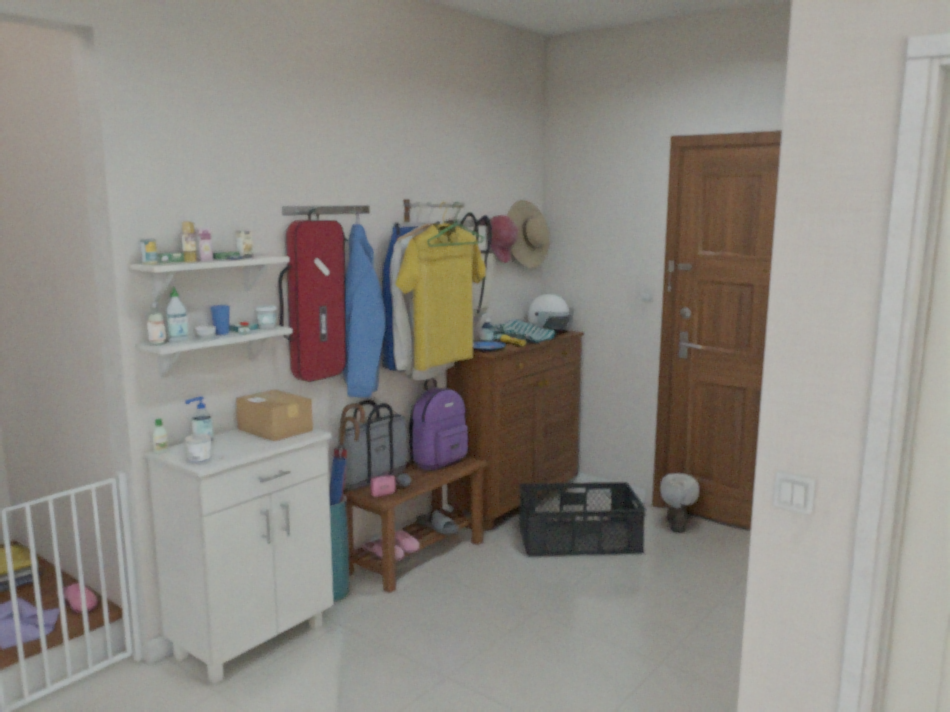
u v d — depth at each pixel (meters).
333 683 2.947
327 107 3.414
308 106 3.334
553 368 4.519
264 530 2.975
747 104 3.963
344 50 3.449
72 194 2.870
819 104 1.353
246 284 3.196
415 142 3.870
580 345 4.728
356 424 3.326
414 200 3.916
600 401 4.773
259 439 3.082
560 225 4.757
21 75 2.976
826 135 1.354
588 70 4.482
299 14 3.240
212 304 3.090
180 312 2.891
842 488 1.428
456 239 3.776
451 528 3.984
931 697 1.468
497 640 3.236
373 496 3.589
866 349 1.367
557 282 4.833
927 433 1.403
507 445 4.266
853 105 1.321
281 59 3.199
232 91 3.042
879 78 1.291
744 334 4.164
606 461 4.812
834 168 1.354
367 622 3.371
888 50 1.277
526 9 3.957
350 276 3.554
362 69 3.543
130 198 2.777
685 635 3.277
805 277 1.412
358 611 3.460
